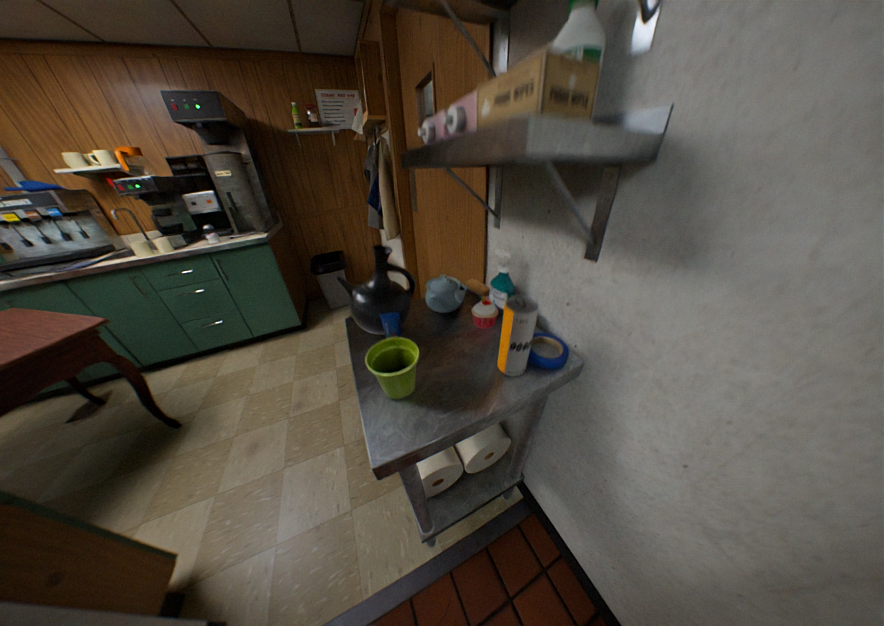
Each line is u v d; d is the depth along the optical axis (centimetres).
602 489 50.4
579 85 21.0
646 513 41.0
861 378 17.8
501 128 21.5
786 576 24.3
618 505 46.9
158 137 145.6
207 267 144.2
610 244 37.4
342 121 192.2
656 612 42.8
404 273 52.3
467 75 68.2
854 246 16.8
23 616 28.7
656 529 39.6
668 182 27.9
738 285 24.2
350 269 257.7
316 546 76.8
